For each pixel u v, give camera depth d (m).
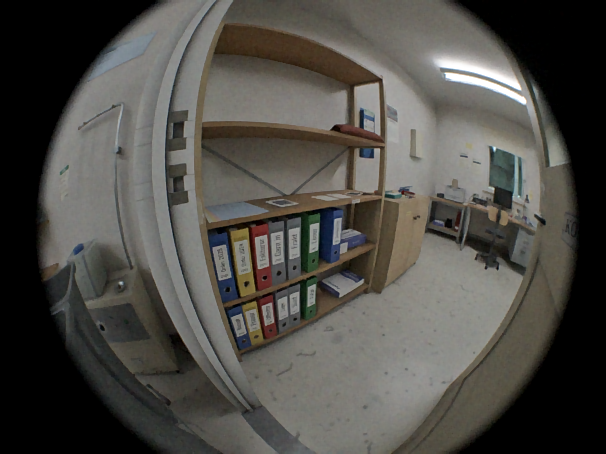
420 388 0.649
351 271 1.827
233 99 0.832
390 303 1.451
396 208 1.344
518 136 1.220
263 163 1.066
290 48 0.718
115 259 0.620
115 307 0.435
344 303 1.489
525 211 1.532
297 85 1.025
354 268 1.789
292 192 1.235
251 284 0.857
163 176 0.258
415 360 0.869
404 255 1.656
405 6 0.333
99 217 0.513
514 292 1.090
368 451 0.295
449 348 0.869
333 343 1.099
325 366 0.925
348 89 1.282
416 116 2.119
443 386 0.588
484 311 1.075
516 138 1.294
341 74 1.067
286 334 1.172
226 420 0.490
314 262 1.075
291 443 0.407
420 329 1.120
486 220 2.379
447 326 1.076
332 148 1.349
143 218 0.260
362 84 1.184
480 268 1.783
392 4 0.384
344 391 0.746
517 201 1.724
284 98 1.008
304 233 1.015
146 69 0.402
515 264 1.637
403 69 1.697
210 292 0.382
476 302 1.229
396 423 0.456
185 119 0.260
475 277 1.621
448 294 1.447
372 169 1.710
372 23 0.839
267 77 0.892
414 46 1.029
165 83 0.193
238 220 0.733
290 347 1.065
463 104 2.012
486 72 0.615
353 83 1.213
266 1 0.528
